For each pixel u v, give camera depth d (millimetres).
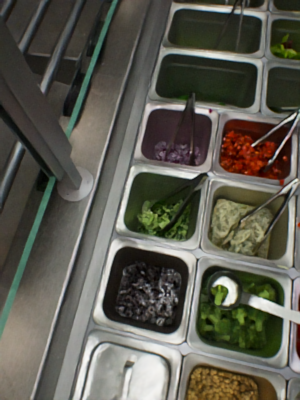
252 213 610
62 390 504
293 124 632
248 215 614
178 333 526
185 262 570
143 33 694
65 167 463
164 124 747
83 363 517
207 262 566
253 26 814
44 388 455
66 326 510
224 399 548
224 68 766
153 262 647
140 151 663
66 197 533
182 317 535
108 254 583
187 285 554
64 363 519
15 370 443
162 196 728
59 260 499
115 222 612
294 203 596
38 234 517
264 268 558
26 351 452
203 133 735
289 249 565
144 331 531
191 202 704
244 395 533
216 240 658
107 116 597
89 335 532
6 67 291
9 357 450
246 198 647
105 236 596
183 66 786
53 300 476
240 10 796
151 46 769
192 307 539
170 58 772
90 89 624
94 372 515
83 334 534
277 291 566
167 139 796
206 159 645
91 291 560
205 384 560
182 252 575
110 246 588
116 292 633
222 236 644
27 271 496
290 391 483
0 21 276
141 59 718
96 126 590
